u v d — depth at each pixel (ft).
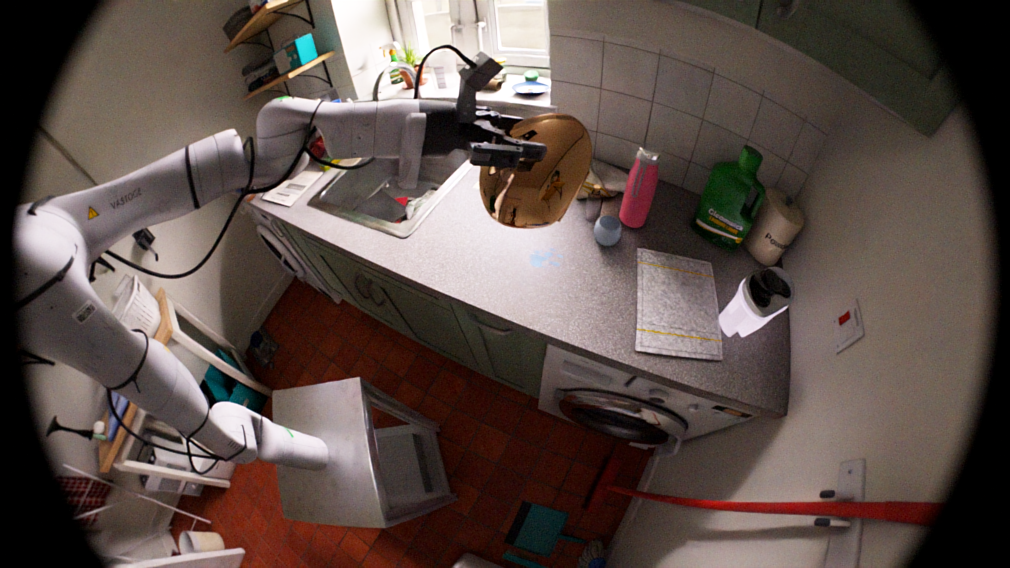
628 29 1.667
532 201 1.322
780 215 1.629
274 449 1.234
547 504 3.458
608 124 2.548
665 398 1.883
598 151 2.853
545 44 2.947
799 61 0.951
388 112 0.901
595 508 3.078
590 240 2.293
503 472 3.810
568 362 2.231
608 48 1.907
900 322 0.463
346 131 0.856
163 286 2.721
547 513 3.358
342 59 2.963
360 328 5.361
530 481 3.701
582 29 1.851
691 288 1.960
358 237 2.512
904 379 0.364
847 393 0.735
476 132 1.086
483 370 3.999
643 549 2.084
